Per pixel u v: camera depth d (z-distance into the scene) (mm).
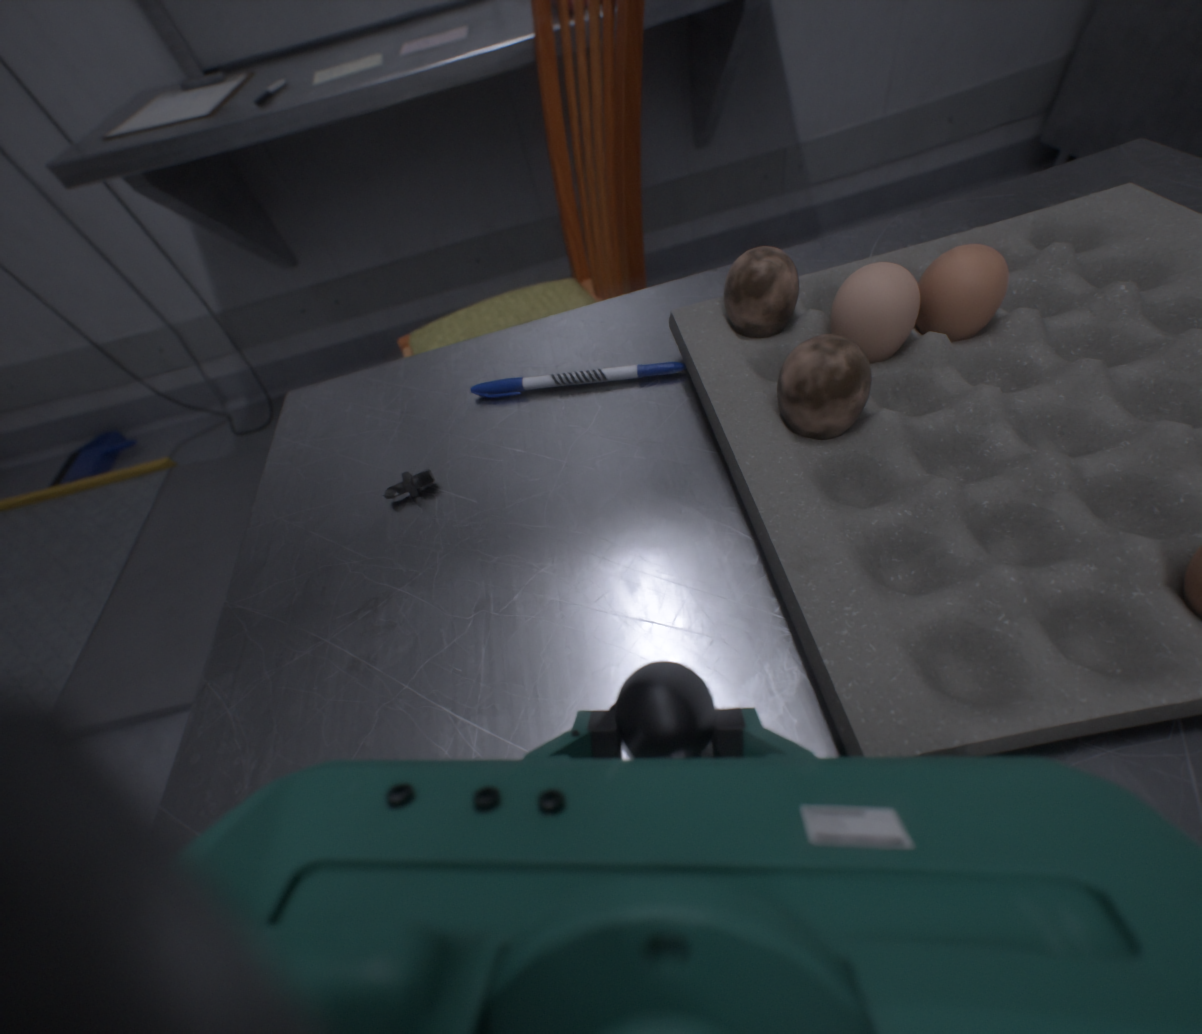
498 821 118
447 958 80
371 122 1549
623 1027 78
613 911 77
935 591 225
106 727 1300
